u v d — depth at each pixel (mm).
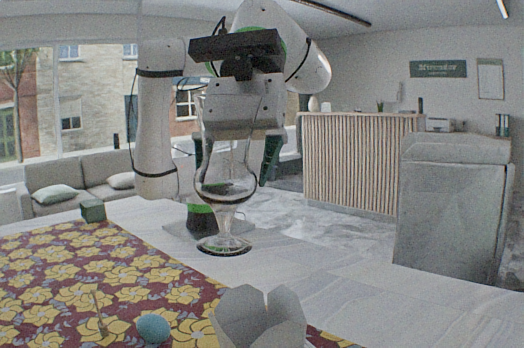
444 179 1475
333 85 6093
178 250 1055
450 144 1446
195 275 882
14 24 2780
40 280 810
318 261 935
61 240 1127
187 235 1135
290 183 5194
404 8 3702
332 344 570
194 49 444
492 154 1357
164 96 947
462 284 702
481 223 1423
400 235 1617
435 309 626
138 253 1029
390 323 609
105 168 3560
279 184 5162
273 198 4418
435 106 4713
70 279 833
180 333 626
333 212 3706
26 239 1121
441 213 1509
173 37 4197
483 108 4108
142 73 899
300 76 627
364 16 4297
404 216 1593
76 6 3042
